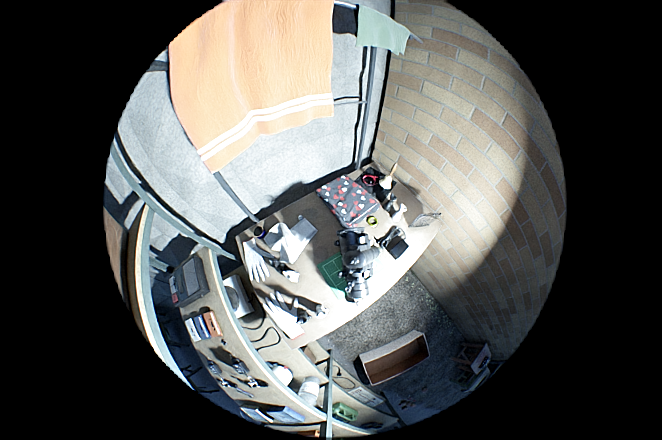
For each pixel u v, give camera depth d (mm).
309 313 433
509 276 242
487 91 145
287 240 577
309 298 469
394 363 623
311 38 123
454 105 318
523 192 167
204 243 379
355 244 456
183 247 457
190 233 312
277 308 430
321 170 789
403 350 705
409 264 542
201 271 317
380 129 757
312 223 658
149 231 112
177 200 326
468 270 558
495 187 309
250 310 509
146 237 95
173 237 371
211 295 296
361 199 728
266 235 606
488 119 216
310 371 357
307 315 403
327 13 73
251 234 613
